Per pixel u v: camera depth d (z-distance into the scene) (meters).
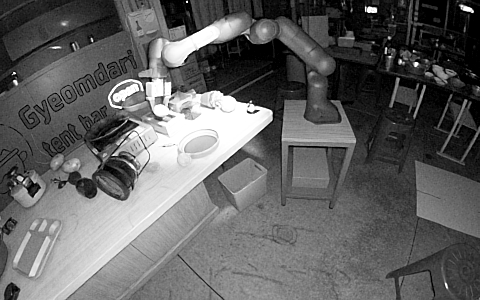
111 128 0.977
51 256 0.494
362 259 0.974
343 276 0.933
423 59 1.300
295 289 0.945
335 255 1.038
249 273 1.065
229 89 2.880
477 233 0.762
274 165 1.711
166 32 1.802
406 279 0.797
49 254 0.495
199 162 0.745
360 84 2.206
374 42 1.587
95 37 3.269
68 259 0.485
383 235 1.043
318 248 1.097
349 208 1.253
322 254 1.063
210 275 1.089
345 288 0.880
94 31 3.191
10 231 0.595
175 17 2.710
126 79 1.722
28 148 1.208
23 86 1.014
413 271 0.638
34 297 0.368
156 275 1.123
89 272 0.467
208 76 2.537
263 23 0.669
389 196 1.238
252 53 5.244
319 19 1.658
